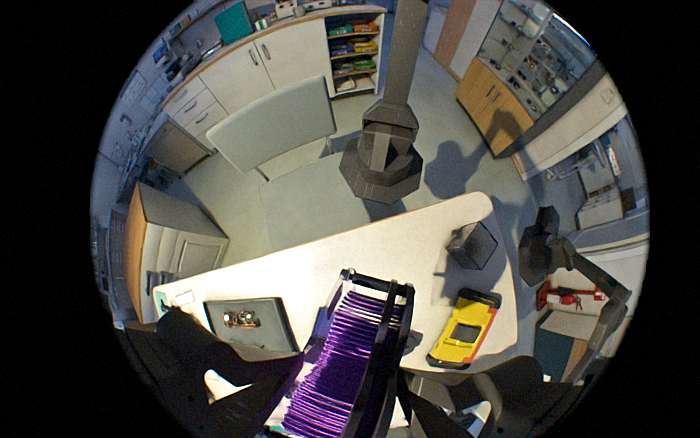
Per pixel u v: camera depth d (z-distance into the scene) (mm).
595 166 935
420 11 99
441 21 1050
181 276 632
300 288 363
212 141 354
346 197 688
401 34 138
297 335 338
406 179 411
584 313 490
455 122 1362
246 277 359
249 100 914
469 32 859
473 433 632
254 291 354
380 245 388
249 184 1177
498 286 374
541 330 852
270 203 674
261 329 328
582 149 1292
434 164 1253
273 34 494
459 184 1230
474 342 309
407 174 414
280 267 370
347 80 1278
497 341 339
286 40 582
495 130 1085
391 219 401
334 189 693
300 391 52
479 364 324
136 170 493
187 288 332
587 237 772
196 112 682
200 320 314
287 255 376
